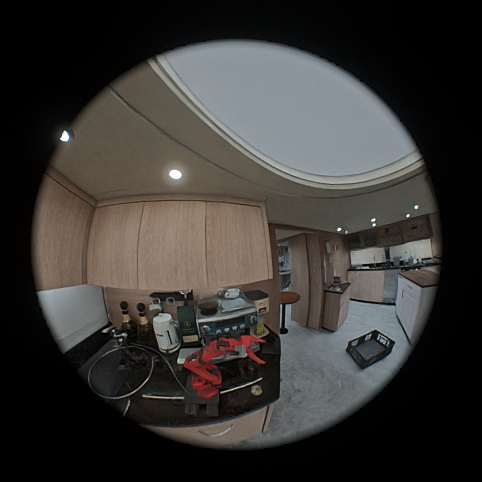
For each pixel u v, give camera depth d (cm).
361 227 132.2
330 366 48.3
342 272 174.2
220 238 53.5
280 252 384.0
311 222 112.6
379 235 125.4
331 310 115.6
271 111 18.8
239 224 58.4
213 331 41.1
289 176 45.8
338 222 109.3
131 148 16.8
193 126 18.4
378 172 23.8
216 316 45.0
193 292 72.4
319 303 130.7
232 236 55.8
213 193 54.8
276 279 104.5
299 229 130.4
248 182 47.9
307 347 94.3
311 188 50.3
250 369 29.5
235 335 55.8
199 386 17.8
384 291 85.9
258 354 43.2
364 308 111.4
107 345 21.5
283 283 369.2
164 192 45.7
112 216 34.0
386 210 50.1
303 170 47.6
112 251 32.5
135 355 27.1
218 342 26.2
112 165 18.1
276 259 108.3
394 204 34.6
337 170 40.2
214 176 41.6
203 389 17.9
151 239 41.6
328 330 109.8
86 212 22.6
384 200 36.9
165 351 38.4
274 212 85.2
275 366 32.1
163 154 24.5
